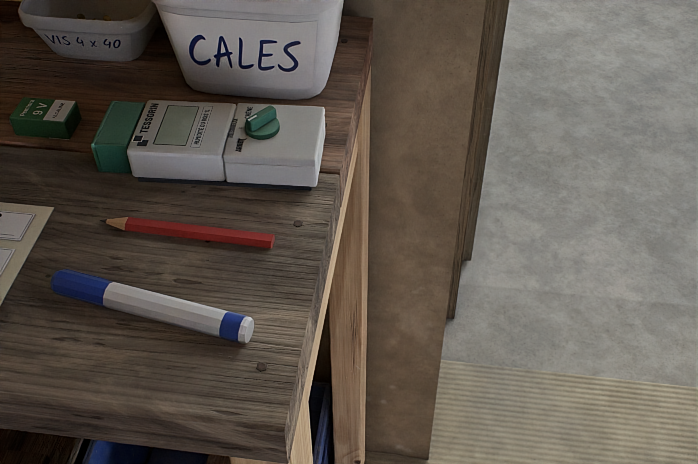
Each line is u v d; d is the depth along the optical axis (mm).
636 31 2201
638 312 1531
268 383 476
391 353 1133
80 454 1098
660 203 1734
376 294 1049
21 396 472
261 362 485
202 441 476
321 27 610
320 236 559
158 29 743
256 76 647
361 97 713
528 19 2246
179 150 578
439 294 1030
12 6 742
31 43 728
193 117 604
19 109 632
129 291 505
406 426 1262
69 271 519
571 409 1386
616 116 1942
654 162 1826
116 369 484
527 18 2250
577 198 1747
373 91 824
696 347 1474
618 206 1729
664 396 1403
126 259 545
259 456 479
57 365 486
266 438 463
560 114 1950
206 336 500
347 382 1071
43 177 603
